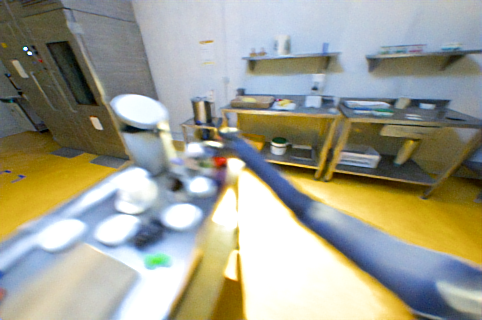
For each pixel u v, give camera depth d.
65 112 2.647
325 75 2.042
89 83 2.118
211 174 0.824
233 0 1.964
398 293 0.210
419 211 1.660
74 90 2.464
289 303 1.073
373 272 0.247
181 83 2.775
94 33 1.961
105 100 2.200
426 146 2.071
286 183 0.461
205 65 2.480
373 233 0.275
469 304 0.157
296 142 2.629
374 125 1.749
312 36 1.892
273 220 1.635
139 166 0.829
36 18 1.863
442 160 2.091
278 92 2.330
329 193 1.931
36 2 1.762
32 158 3.011
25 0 1.793
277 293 1.121
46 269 0.440
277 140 2.291
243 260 1.317
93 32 1.951
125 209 0.633
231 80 2.466
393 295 0.216
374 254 0.250
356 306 1.047
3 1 1.908
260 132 2.752
